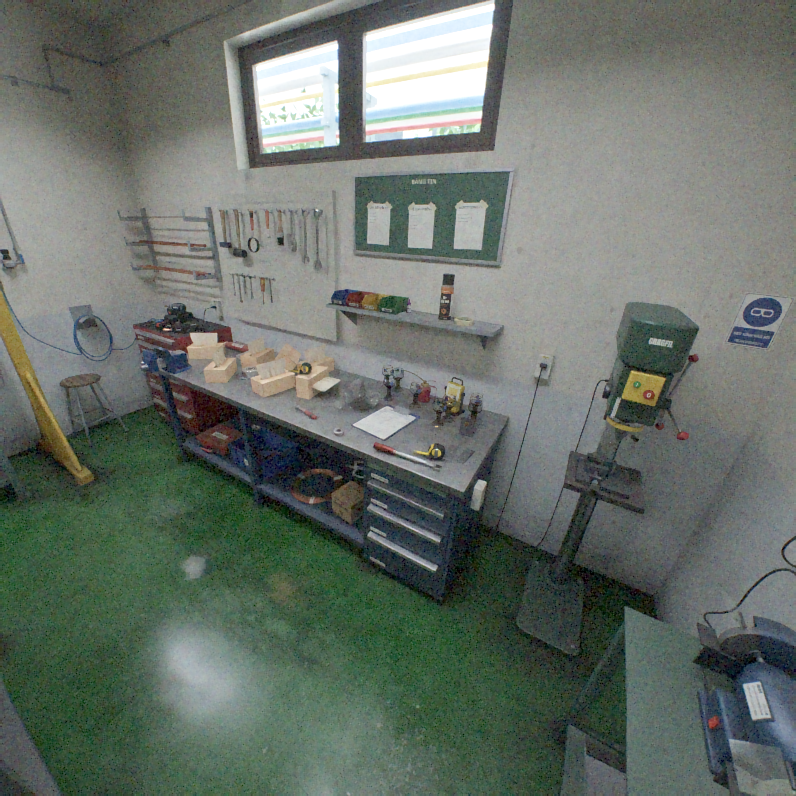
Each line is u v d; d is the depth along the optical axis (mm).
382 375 2285
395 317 1842
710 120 1138
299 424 1736
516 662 1536
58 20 2284
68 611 1624
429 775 1182
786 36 983
